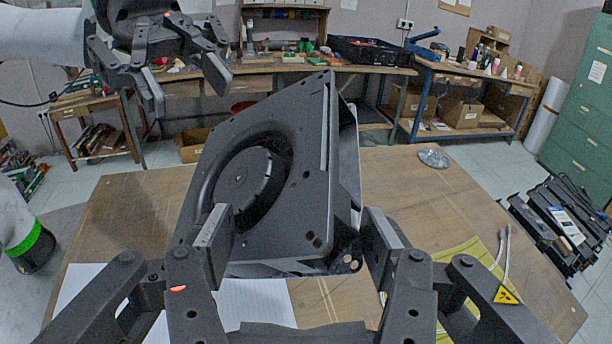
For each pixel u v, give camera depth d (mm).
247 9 1791
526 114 2545
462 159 2268
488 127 2503
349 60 1735
